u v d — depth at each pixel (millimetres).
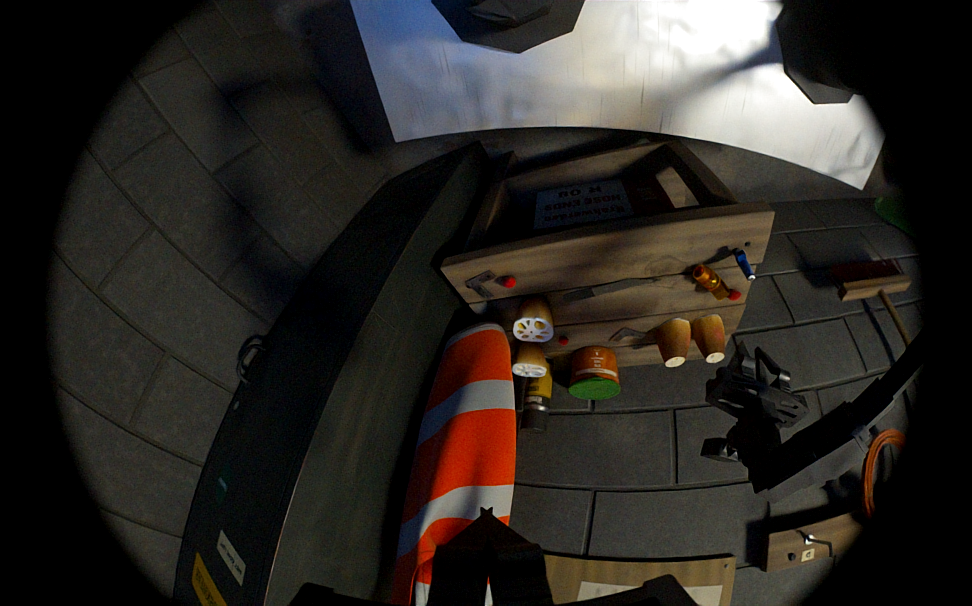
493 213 651
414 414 469
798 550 203
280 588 179
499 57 308
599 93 325
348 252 654
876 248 397
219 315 493
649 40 233
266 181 605
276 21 487
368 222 747
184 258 417
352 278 532
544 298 527
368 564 301
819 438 127
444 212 640
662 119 329
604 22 231
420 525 300
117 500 175
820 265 529
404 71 339
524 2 191
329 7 482
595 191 668
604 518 489
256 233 588
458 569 83
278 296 642
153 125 285
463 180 746
